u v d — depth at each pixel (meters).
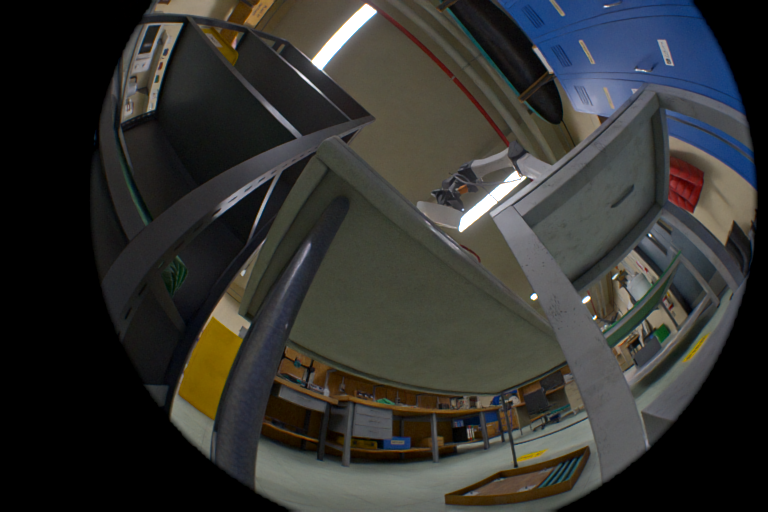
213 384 0.434
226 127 0.396
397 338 0.492
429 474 0.541
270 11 1.435
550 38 0.833
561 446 0.430
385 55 2.239
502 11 1.322
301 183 0.260
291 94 0.751
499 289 0.375
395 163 2.909
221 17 0.802
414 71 2.358
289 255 0.350
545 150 2.472
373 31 2.069
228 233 0.514
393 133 2.719
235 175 0.216
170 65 0.212
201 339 0.610
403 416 1.714
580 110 1.148
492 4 1.308
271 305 0.102
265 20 1.509
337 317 0.444
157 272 0.065
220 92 0.345
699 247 0.136
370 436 0.946
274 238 0.301
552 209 0.253
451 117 2.649
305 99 0.770
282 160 0.326
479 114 2.634
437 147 2.829
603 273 0.341
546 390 2.428
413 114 2.616
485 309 0.441
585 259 0.356
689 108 0.094
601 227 0.319
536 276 0.177
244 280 4.097
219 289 0.376
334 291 0.395
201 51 0.255
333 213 0.219
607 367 0.069
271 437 0.571
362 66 2.286
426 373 0.656
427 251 0.349
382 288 0.390
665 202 0.267
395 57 2.260
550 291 0.155
